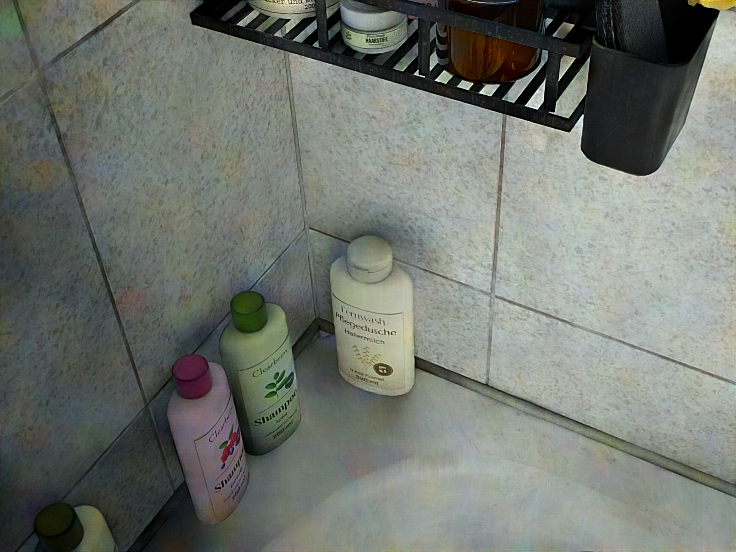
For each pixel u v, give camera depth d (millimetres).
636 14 569
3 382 679
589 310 872
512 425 985
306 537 915
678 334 836
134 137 716
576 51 563
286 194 942
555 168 788
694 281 790
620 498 922
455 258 917
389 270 911
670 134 591
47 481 760
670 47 617
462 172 843
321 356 1059
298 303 1043
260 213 911
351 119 869
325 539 930
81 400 764
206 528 918
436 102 807
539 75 631
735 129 685
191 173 793
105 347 769
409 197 896
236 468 903
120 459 840
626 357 886
